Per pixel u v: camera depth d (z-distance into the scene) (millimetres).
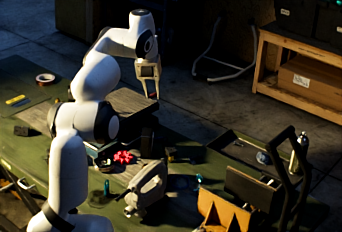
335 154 3329
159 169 1885
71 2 4636
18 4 5665
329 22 3498
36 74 2889
